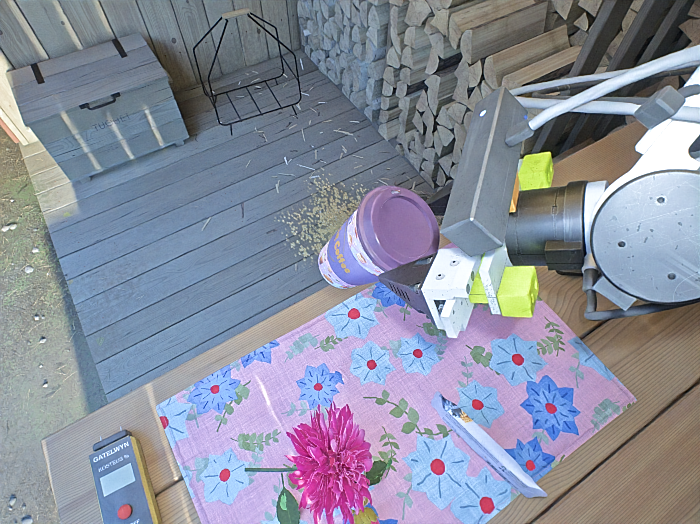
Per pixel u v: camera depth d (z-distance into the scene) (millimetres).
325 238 1769
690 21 1091
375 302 678
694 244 196
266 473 553
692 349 647
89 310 1598
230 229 1792
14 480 1311
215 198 1874
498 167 280
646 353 643
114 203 1853
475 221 253
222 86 2255
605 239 215
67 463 557
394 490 545
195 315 1594
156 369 1489
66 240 1754
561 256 293
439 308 299
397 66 1670
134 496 516
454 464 561
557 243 295
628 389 615
